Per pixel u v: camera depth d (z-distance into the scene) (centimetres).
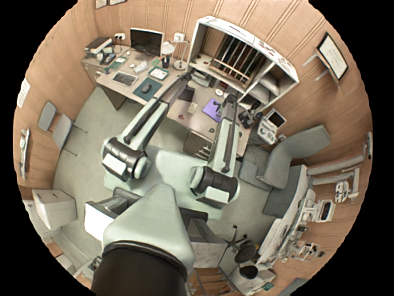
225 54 80.1
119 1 39.6
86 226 19.5
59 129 96.0
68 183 118.4
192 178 41.9
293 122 113.4
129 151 37.1
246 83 91.1
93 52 89.9
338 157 85.4
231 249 142.4
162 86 104.1
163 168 54.4
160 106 52.4
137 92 98.2
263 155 192.0
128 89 97.8
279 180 129.3
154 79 104.7
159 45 89.4
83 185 127.1
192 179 41.2
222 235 148.0
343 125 52.7
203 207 53.0
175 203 23.0
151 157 54.6
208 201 38.5
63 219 65.9
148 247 5.5
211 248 25.3
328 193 84.7
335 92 42.5
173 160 56.1
